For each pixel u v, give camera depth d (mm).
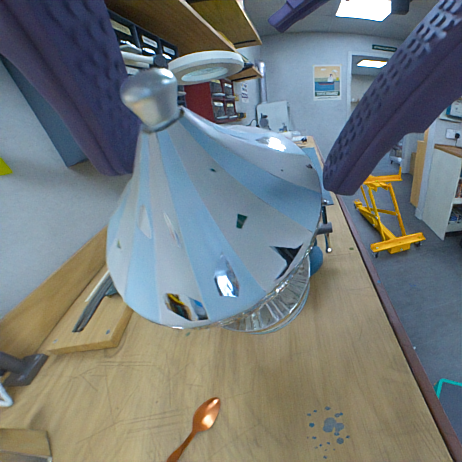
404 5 137
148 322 170
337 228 349
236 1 349
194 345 166
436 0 881
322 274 263
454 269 1625
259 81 1625
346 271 270
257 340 184
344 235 334
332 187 66
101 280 181
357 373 171
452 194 1632
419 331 1184
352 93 4901
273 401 143
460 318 1266
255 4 749
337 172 60
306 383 160
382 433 134
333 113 2569
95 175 193
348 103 2517
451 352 1086
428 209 2052
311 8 135
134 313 173
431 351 1089
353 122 52
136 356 133
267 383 154
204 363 154
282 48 1621
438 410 148
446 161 1585
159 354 146
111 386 97
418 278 1522
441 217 1866
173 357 149
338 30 1620
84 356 102
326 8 1053
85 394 76
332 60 1978
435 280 1516
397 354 188
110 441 62
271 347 181
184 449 89
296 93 2175
